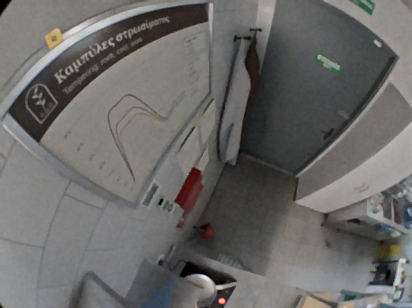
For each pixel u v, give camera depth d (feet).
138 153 0.835
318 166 4.882
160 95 0.816
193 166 2.218
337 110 3.188
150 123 0.842
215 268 2.576
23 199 0.188
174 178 1.660
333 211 4.998
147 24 0.436
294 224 5.646
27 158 0.206
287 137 5.176
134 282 1.249
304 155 5.482
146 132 0.838
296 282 4.257
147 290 1.217
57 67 0.204
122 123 0.621
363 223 3.668
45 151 0.255
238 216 5.906
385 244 3.892
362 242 4.612
